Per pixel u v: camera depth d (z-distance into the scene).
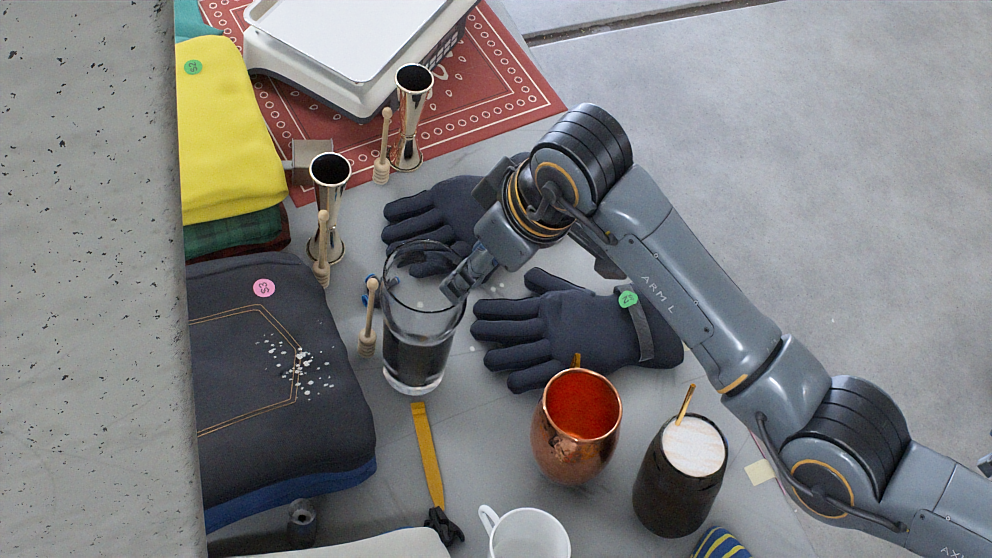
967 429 2.448
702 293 1.014
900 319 2.593
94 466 0.311
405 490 1.333
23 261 0.251
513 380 1.411
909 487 0.983
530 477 1.366
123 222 0.257
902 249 2.715
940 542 0.973
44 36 0.215
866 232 2.727
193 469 0.333
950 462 0.993
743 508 1.381
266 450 1.209
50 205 0.244
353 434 1.241
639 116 2.826
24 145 0.230
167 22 0.227
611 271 1.121
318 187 1.407
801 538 1.368
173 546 0.355
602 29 2.995
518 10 2.979
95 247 0.258
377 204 1.559
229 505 1.236
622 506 1.361
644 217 1.008
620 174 1.028
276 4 1.618
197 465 0.335
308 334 1.297
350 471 1.288
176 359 0.296
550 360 1.431
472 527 1.319
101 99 0.231
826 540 2.250
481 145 1.644
